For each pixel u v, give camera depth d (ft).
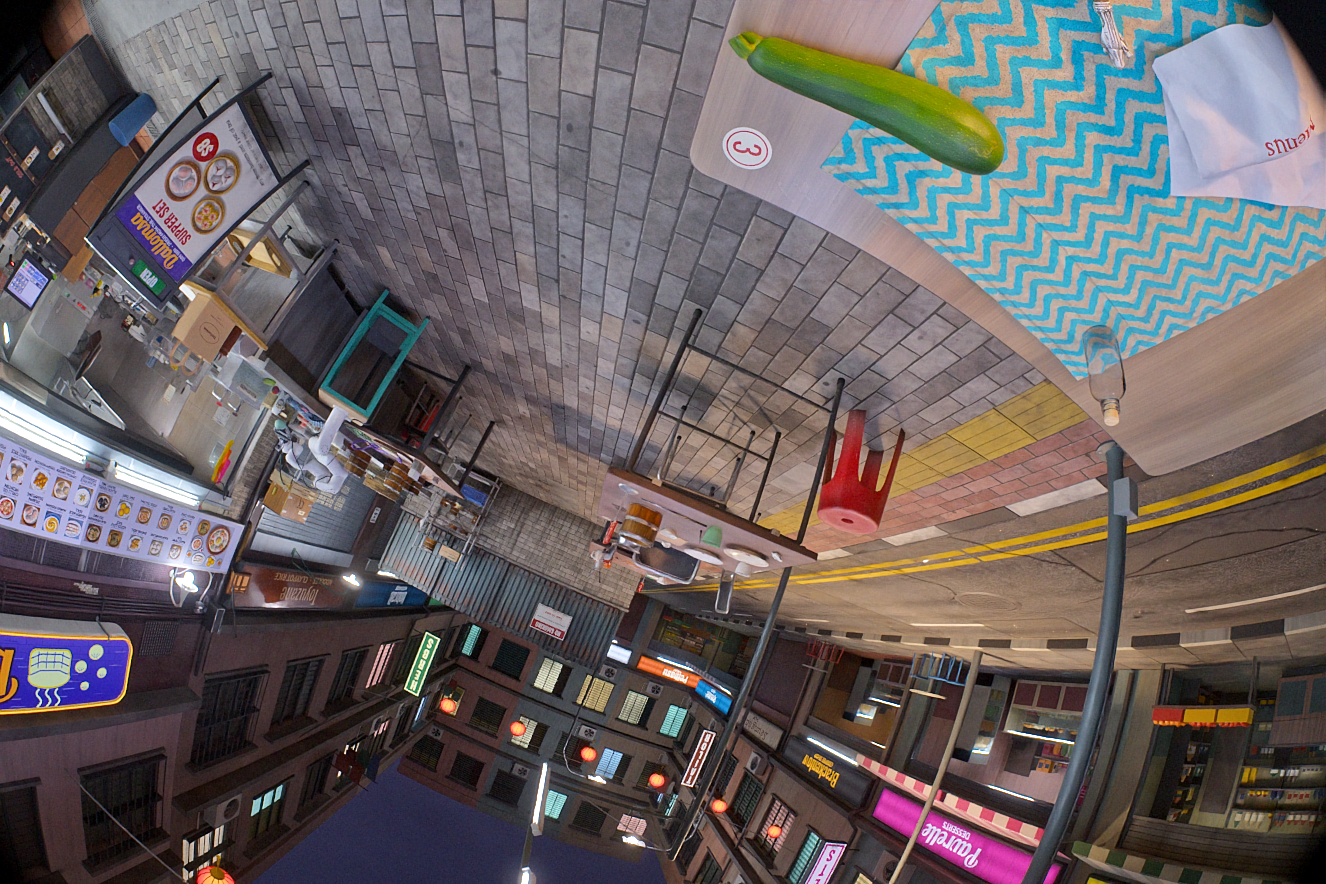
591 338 7.266
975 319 1.269
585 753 26.039
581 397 9.622
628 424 10.015
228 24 2.110
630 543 6.360
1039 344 1.198
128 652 7.130
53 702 3.569
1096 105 0.478
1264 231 0.320
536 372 9.274
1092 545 6.266
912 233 1.112
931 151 0.732
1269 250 0.336
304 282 6.372
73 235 3.514
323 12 2.322
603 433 11.144
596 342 7.326
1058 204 0.761
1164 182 0.493
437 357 10.548
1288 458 1.933
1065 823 2.609
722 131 1.062
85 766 4.435
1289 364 0.461
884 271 3.917
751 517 7.268
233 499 12.506
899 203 1.037
